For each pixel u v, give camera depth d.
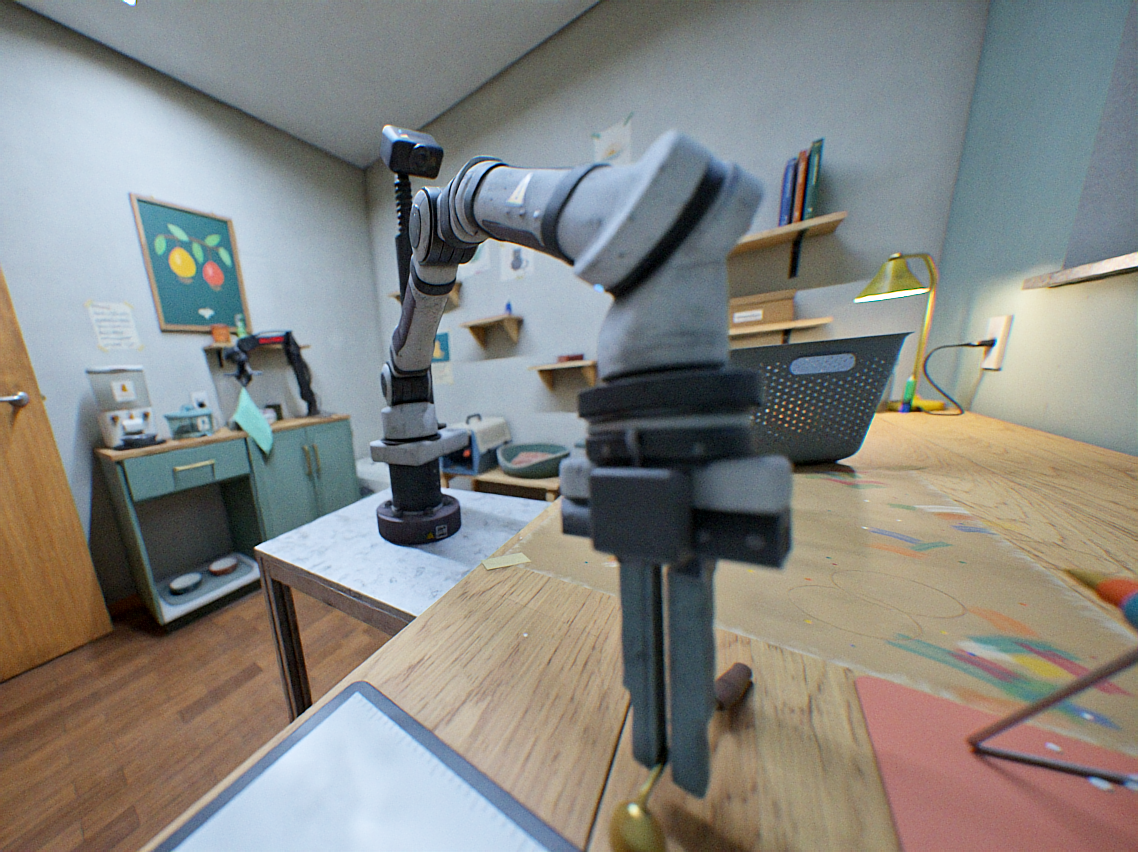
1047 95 0.774
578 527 0.177
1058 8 0.765
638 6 1.466
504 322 1.960
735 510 0.132
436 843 0.158
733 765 0.185
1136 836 0.144
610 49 1.552
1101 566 0.305
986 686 0.213
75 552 1.442
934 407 0.943
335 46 1.605
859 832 0.156
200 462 1.506
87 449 1.566
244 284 2.016
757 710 0.212
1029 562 0.318
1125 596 0.142
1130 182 0.645
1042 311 0.739
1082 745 0.177
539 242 0.216
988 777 0.168
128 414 1.468
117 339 1.617
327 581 0.558
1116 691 0.203
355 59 1.679
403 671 0.265
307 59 1.655
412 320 0.491
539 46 1.718
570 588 0.345
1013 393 0.796
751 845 0.155
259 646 1.381
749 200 0.135
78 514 1.558
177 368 1.800
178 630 1.525
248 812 0.177
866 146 1.185
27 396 1.312
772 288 1.393
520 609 0.321
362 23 1.514
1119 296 0.592
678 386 0.134
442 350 2.467
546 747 0.203
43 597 1.381
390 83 1.832
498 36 1.632
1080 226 0.682
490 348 2.229
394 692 0.248
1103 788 0.159
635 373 0.153
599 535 0.148
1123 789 0.159
